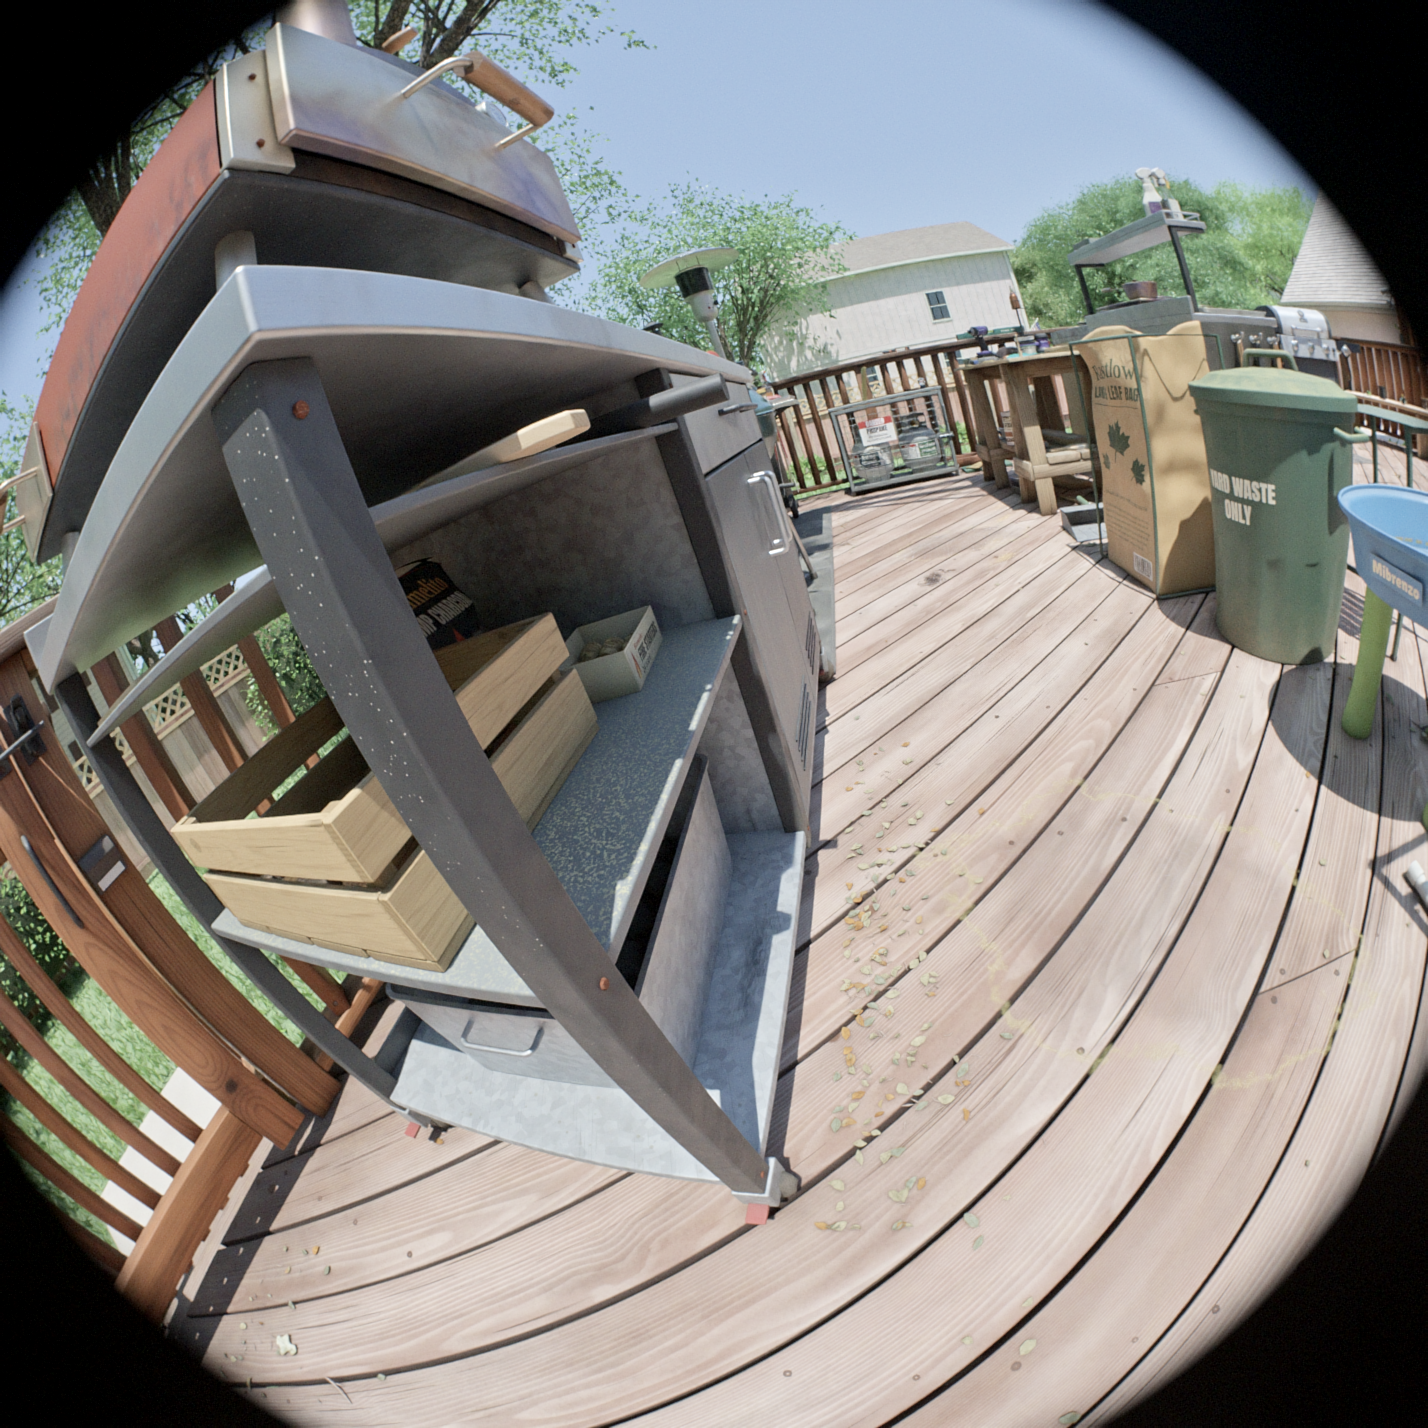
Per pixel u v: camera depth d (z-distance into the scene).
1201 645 1.090
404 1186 0.621
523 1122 0.570
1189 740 0.884
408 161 0.198
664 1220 0.525
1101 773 0.918
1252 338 0.938
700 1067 0.590
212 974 0.646
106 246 0.118
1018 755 1.072
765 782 0.886
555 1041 0.526
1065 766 0.978
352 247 0.239
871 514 3.303
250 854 0.333
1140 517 1.343
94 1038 0.398
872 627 1.842
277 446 0.150
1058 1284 0.532
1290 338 1.907
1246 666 0.946
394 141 0.183
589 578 0.773
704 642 0.691
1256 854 0.596
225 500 0.267
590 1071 0.564
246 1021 0.677
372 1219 0.551
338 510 0.177
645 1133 0.527
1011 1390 0.200
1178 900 0.626
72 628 0.242
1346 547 0.658
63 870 0.418
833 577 2.417
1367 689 0.554
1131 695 1.062
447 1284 0.455
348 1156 0.666
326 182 0.166
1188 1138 0.350
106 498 0.170
